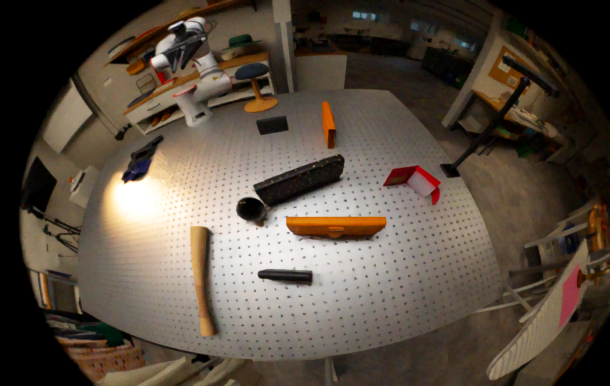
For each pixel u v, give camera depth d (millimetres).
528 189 1484
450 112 1589
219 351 311
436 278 399
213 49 726
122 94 639
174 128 651
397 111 667
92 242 397
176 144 593
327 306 377
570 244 920
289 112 645
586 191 1336
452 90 2486
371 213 468
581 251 293
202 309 330
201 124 641
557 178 1695
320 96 704
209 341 320
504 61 124
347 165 528
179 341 306
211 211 466
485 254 420
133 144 641
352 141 572
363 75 2393
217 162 538
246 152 552
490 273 396
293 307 374
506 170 1576
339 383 799
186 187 500
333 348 333
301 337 344
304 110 650
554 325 188
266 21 577
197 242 386
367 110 658
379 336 344
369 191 494
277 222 456
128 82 557
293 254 424
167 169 536
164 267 394
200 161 543
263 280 404
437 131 1745
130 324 293
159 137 605
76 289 589
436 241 438
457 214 470
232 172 525
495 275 392
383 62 2970
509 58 101
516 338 233
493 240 1222
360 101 690
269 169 521
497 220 1299
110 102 607
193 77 748
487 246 429
